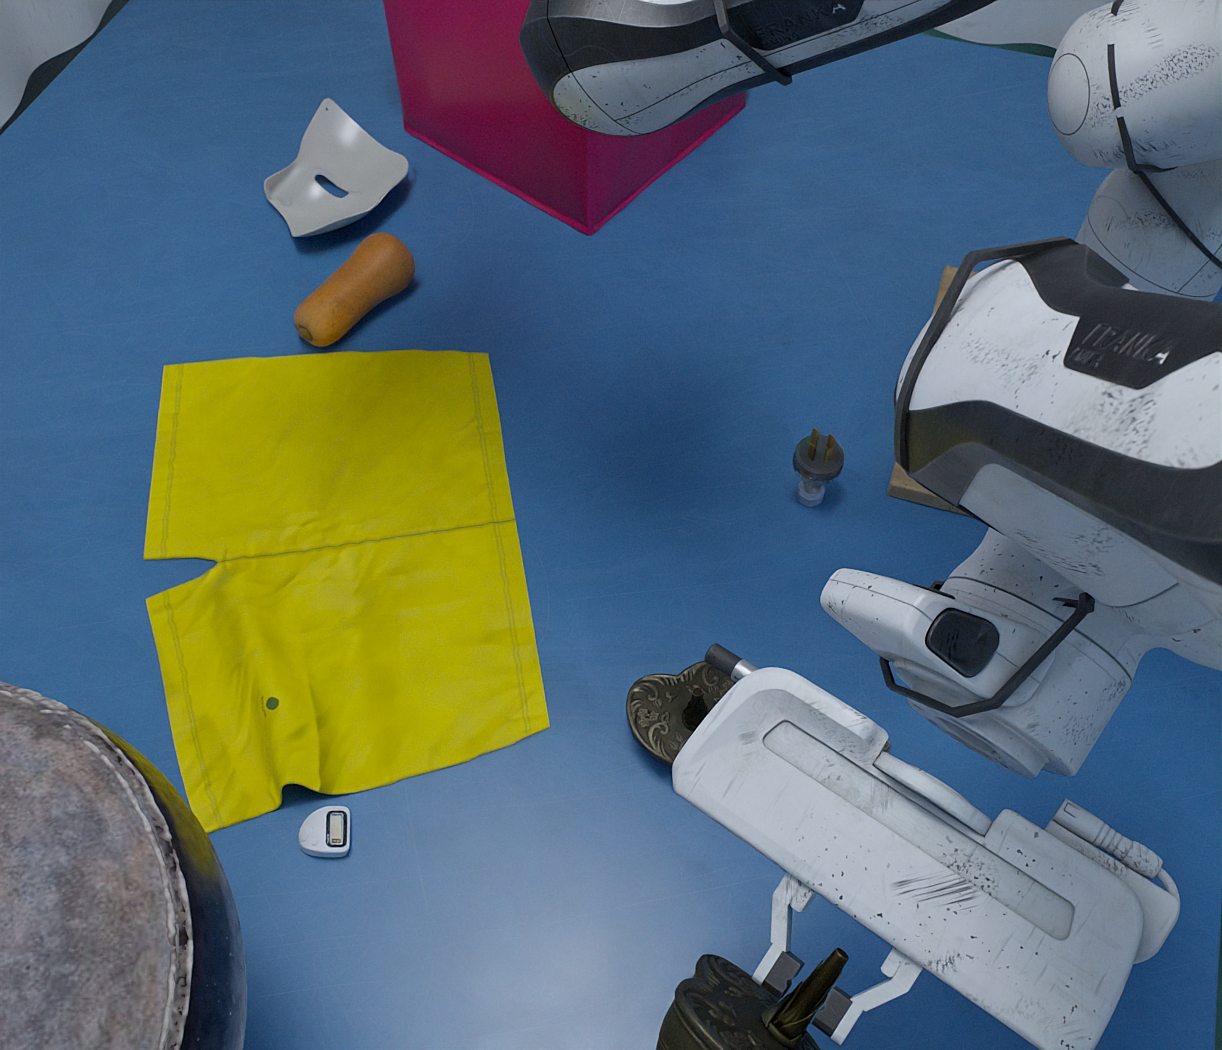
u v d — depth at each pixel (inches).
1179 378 11.15
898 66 52.23
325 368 42.58
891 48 52.96
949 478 16.14
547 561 37.99
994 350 14.89
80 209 47.56
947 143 49.28
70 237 46.65
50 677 35.83
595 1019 30.21
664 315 43.98
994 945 18.36
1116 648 18.64
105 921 19.94
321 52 53.24
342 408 41.51
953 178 48.06
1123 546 15.63
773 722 20.28
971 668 18.09
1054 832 19.10
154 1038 19.33
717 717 20.40
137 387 42.27
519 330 43.63
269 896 32.05
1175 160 28.96
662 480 39.74
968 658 18.12
